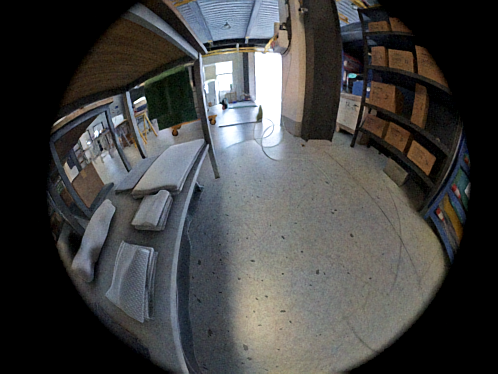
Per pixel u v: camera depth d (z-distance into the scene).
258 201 0.643
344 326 0.121
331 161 0.955
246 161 0.965
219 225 0.529
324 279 0.310
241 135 1.473
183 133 1.868
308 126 1.173
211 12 1.402
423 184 0.445
